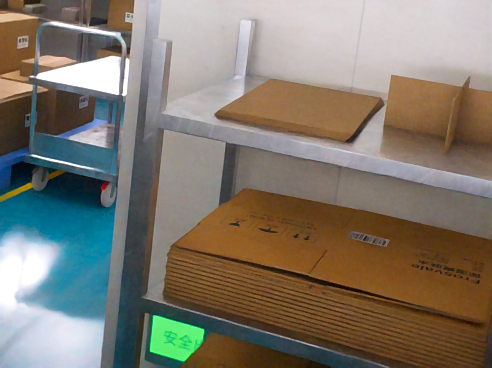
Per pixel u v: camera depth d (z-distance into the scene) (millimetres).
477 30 1909
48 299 3504
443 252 1786
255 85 1947
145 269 1671
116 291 2389
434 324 1521
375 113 1811
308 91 1881
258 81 1996
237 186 2159
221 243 1705
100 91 4418
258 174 2135
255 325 1616
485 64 1914
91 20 7171
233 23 2094
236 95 1821
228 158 2084
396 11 1960
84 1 6827
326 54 2030
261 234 1773
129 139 2302
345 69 2020
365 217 1935
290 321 1613
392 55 1979
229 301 1646
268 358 2021
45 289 3586
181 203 2219
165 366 2310
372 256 1716
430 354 1531
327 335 1590
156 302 1666
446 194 1988
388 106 1708
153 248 2267
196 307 1658
